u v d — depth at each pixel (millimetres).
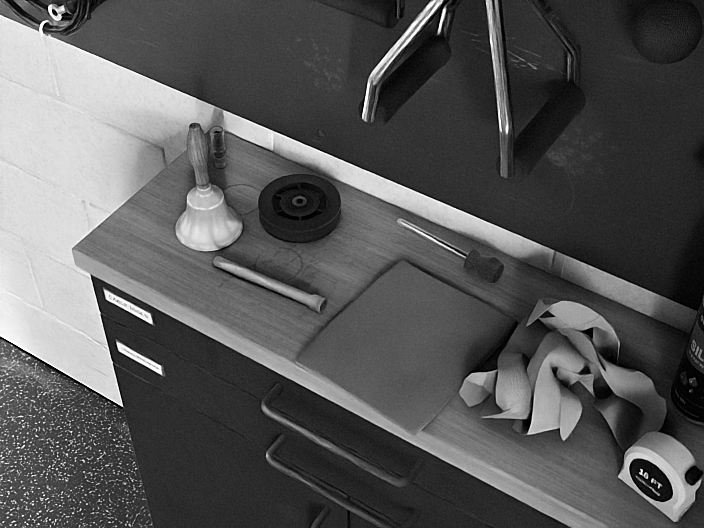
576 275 1260
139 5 1373
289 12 1231
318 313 1233
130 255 1297
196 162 1239
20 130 1768
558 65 1068
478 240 1317
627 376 1107
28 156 1807
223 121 1454
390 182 1341
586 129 1098
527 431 1100
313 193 1352
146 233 1324
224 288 1260
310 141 1351
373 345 1191
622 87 1043
